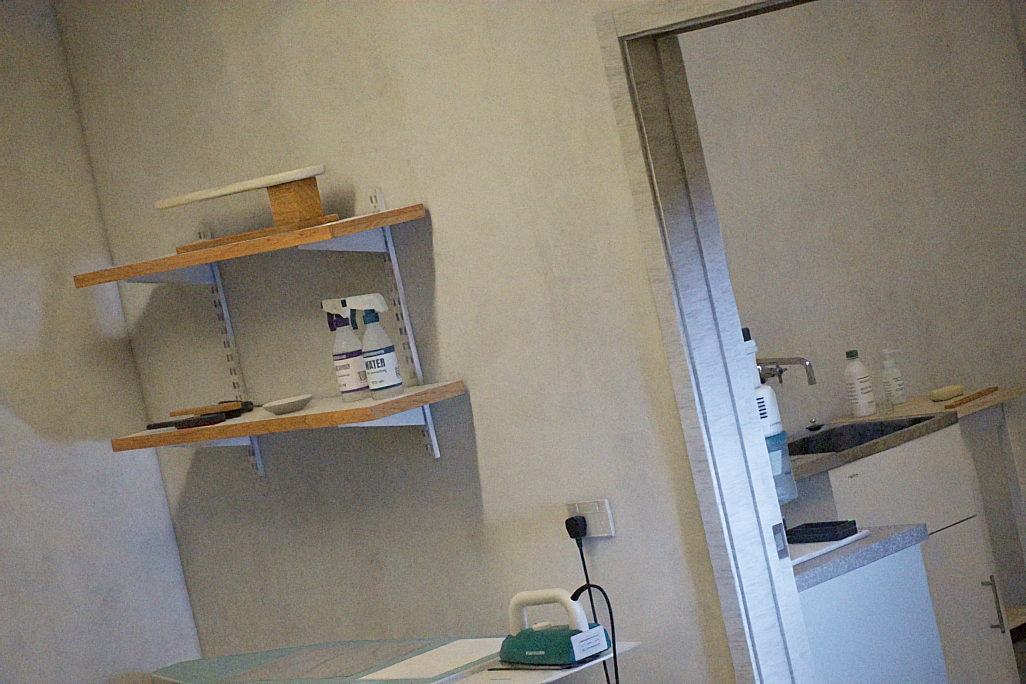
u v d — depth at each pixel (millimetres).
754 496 5616
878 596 6002
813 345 8516
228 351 6536
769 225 8434
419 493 6194
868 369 8680
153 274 6407
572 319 5759
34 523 6579
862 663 5945
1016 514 8399
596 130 5606
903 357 8801
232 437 6158
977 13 9232
